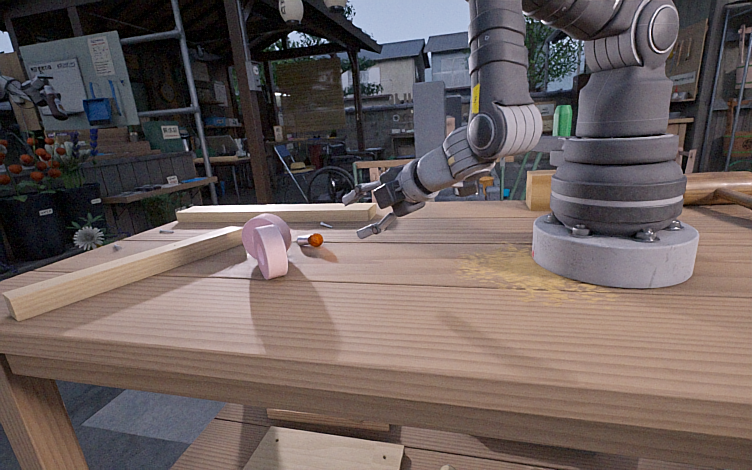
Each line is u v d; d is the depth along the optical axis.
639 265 0.371
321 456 0.771
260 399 0.388
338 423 0.867
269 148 6.172
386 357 0.298
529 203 0.736
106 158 2.420
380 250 0.555
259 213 0.785
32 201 1.803
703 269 0.415
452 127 3.477
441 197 2.781
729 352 0.275
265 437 0.830
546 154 7.806
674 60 3.919
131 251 0.643
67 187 2.078
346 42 5.486
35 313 0.419
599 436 0.308
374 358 0.298
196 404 1.345
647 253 0.366
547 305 0.361
